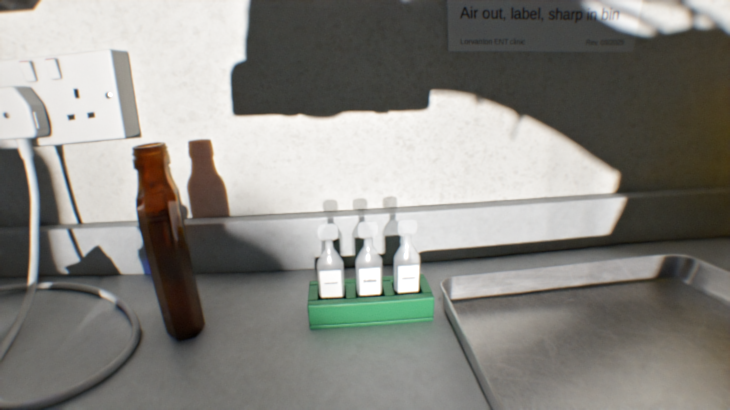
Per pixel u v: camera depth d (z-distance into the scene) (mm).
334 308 290
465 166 383
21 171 377
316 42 345
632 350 238
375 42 346
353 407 217
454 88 359
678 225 387
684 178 391
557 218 381
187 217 395
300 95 360
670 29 342
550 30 340
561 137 375
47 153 371
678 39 345
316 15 338
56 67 311
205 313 322
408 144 376
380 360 256
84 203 389
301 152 377
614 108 366
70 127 331
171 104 360
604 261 315
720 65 354
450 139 375
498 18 337
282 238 382
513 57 350
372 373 245
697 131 374
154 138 369
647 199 377
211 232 379
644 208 380
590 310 285
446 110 366
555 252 389
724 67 354
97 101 325
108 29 336
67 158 374
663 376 216
